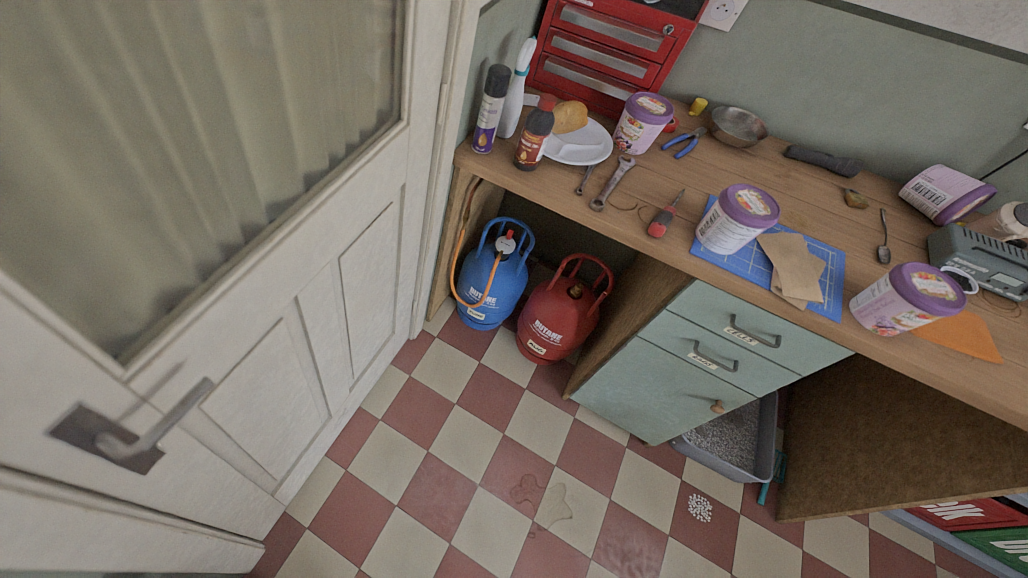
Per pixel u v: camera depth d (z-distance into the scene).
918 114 1.021
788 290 0.864
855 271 0.935
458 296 1.645
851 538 1.451
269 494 1.150
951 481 1.028
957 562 1.435
